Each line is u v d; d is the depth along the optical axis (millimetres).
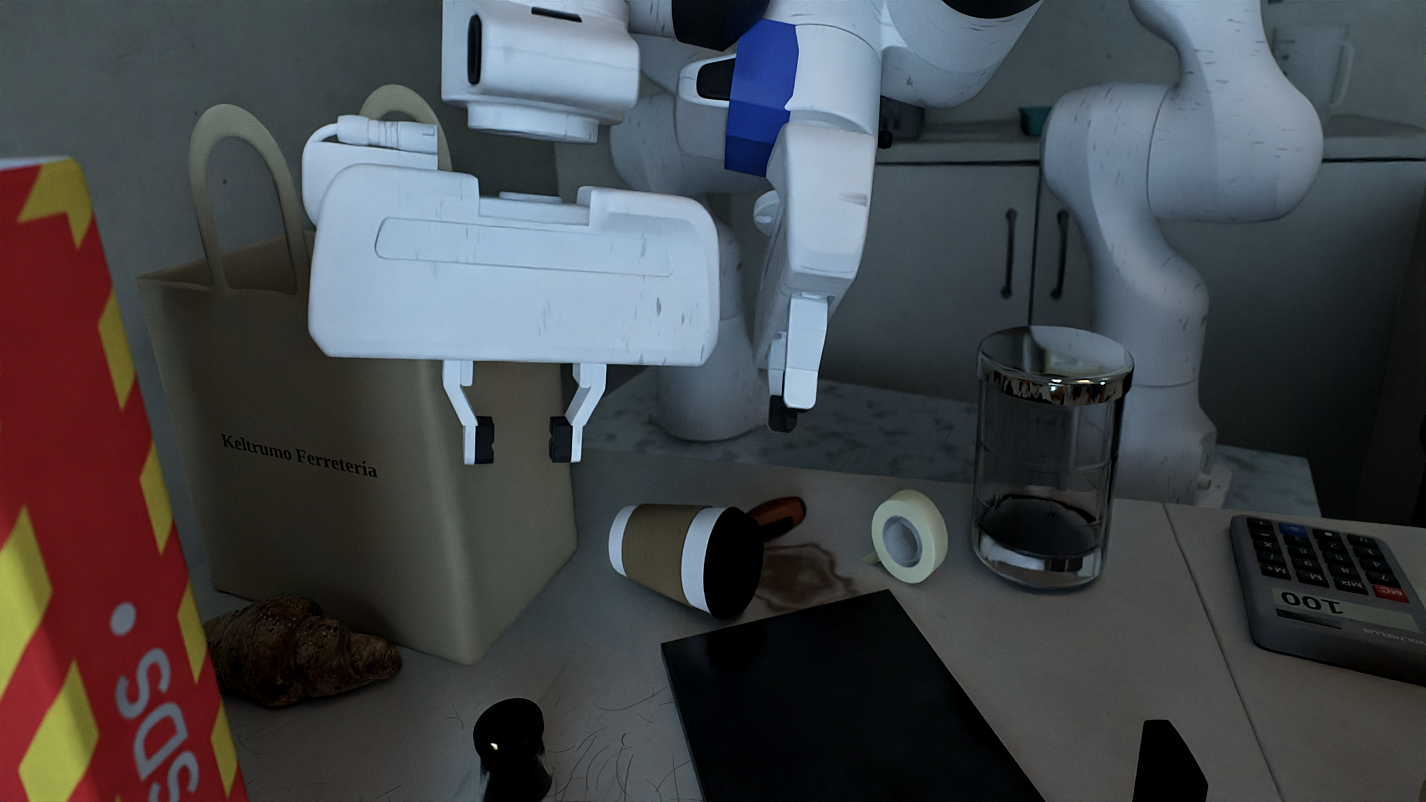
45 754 251
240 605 624
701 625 575
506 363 558
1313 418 1509
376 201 362
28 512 234
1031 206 1544
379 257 367
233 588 631
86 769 253
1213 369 1534
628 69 324
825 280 408
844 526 678
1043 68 1772
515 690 527
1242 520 628
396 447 515
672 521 577
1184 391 836
